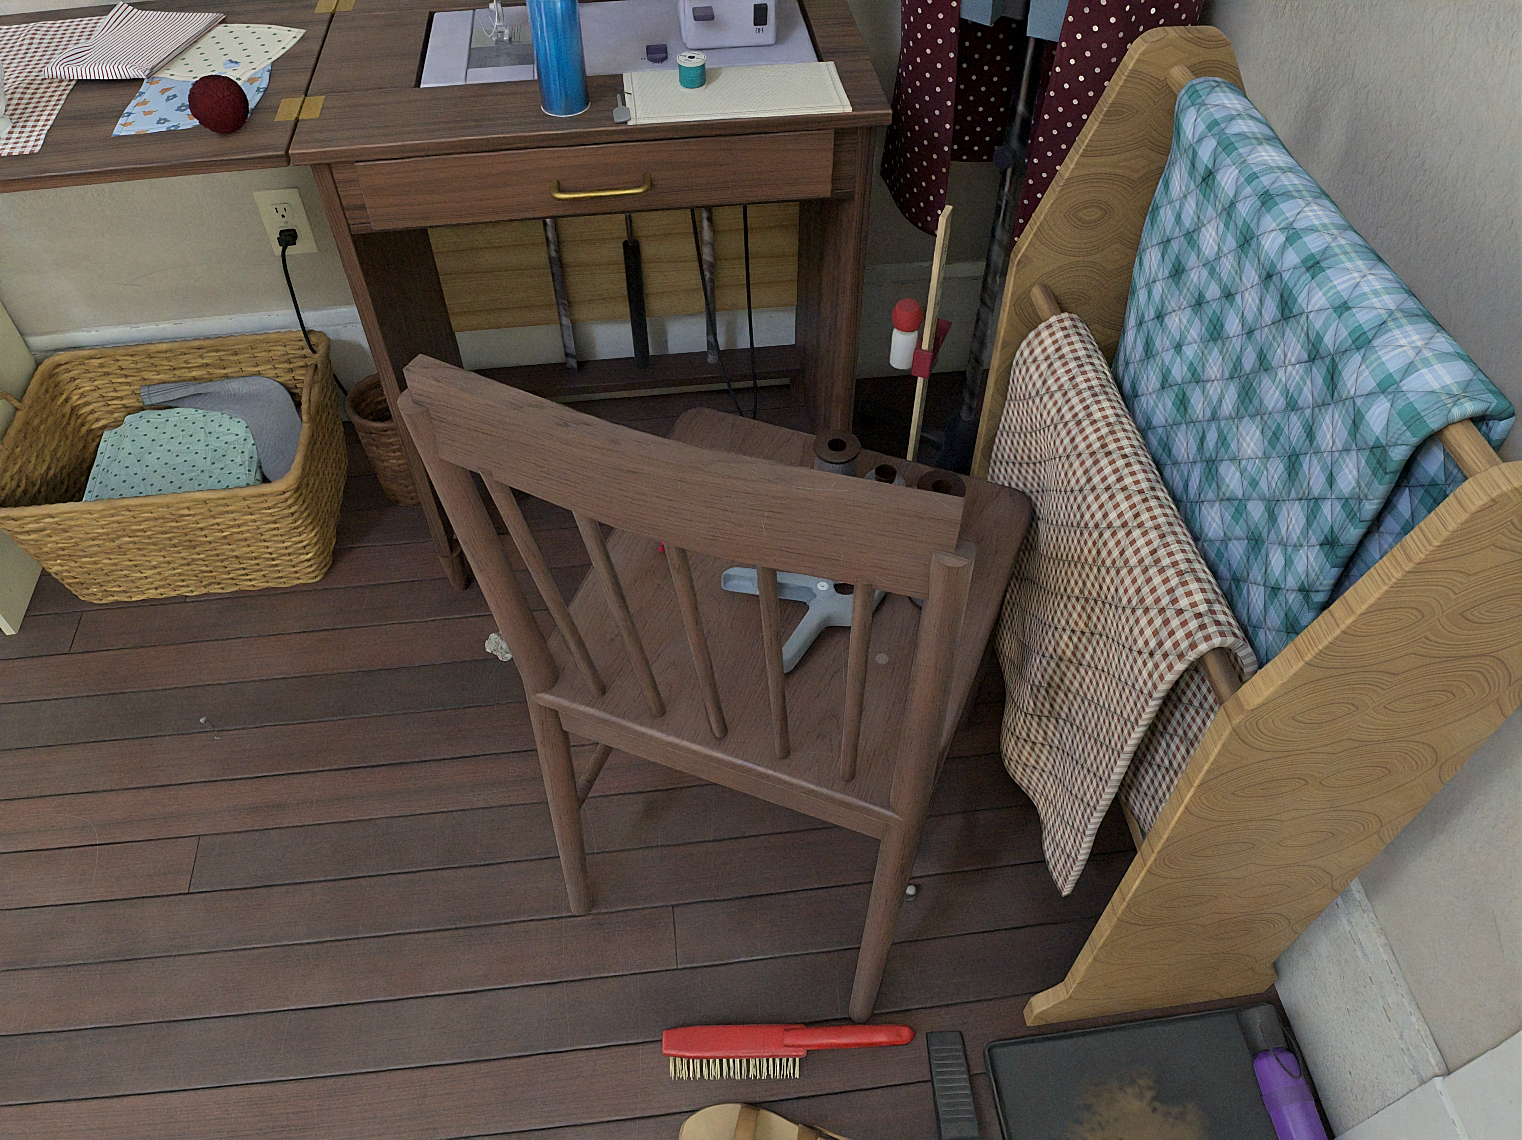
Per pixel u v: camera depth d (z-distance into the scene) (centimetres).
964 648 109.0
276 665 163.2
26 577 170.6
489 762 152.6
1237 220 88.5
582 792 126.4
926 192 144.6
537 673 103.0
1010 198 149.2
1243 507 92.9
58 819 146.4
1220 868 99.1
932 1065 125.1
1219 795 87.4
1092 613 103.3
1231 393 92.6
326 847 144.1
